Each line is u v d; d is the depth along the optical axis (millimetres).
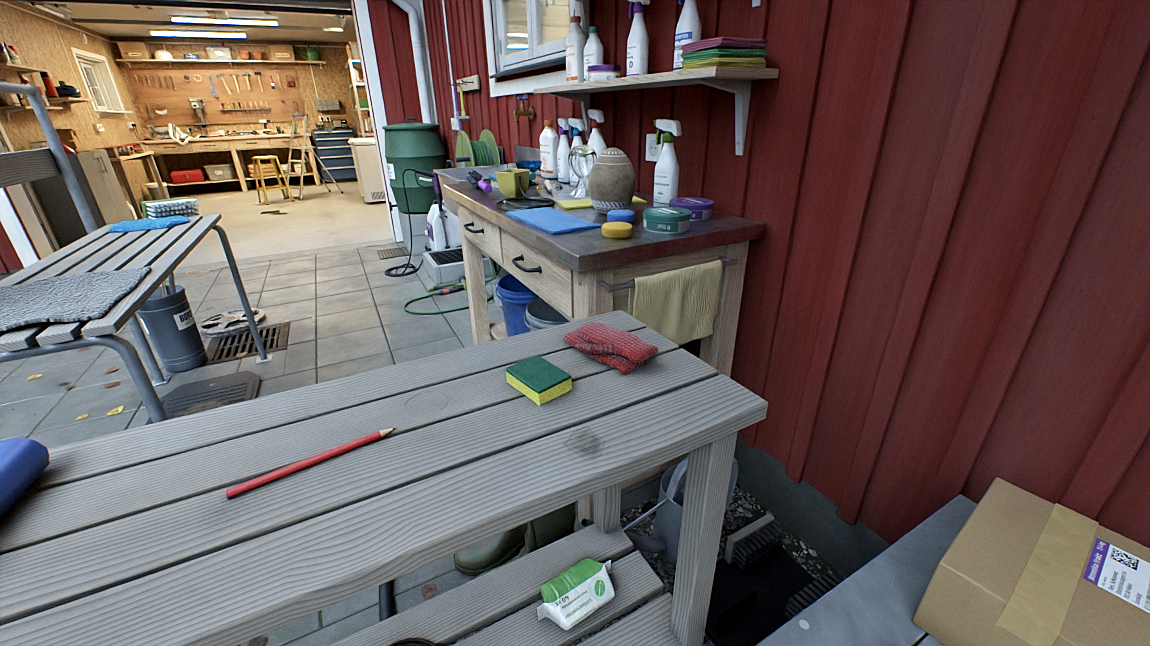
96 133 5742
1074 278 698
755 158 1184
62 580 378
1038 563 596
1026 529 646
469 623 832
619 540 990
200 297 3193
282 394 633
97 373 2252
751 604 1117
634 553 960
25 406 1994
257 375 2179
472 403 606
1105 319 676
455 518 434
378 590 1195
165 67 7153
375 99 3926
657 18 1394
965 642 601
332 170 8362
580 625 826
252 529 425
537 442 532
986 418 830
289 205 6453
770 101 1110
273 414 591
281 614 364
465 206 1796
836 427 1133
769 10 1061
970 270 818
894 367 962
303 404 611
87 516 440
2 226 3129
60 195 4380
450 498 457
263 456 518
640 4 1356
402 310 2910
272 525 430
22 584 374
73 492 469
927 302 889
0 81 4104
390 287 3301
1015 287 755
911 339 920
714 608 1114
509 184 1542
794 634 646
